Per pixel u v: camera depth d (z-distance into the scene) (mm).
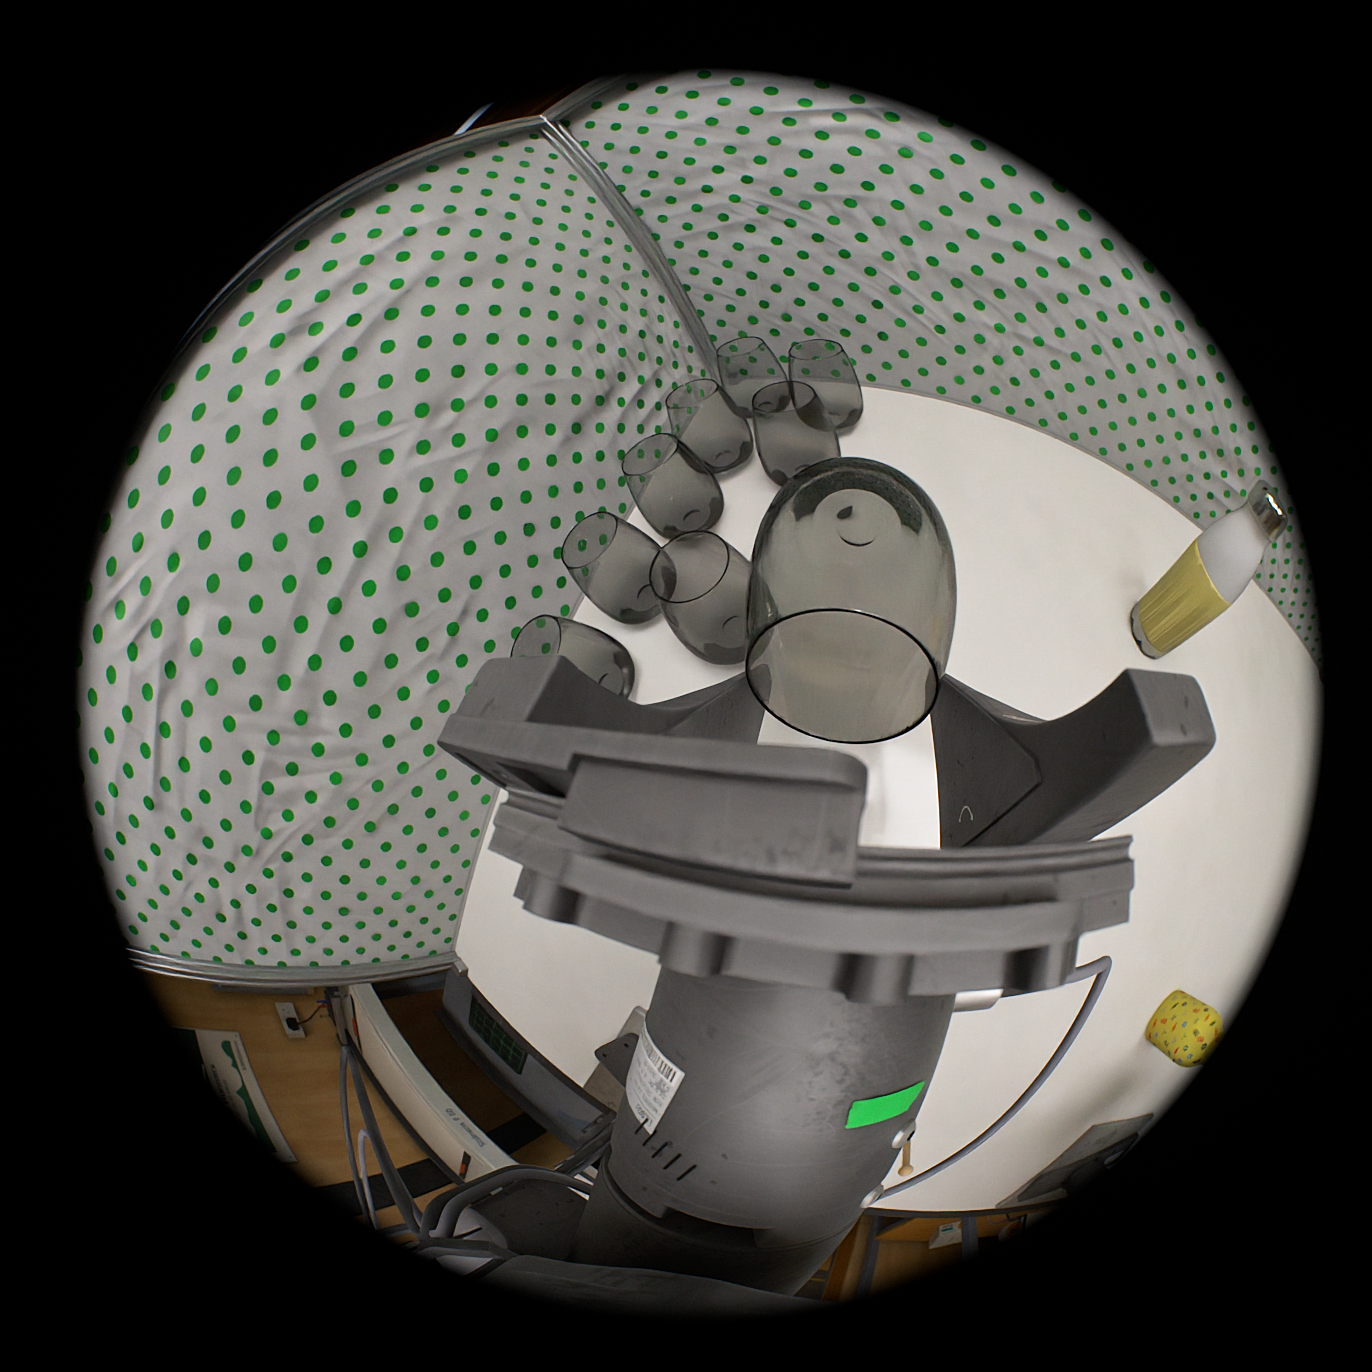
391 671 265
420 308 125
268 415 74
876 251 156
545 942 347
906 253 140
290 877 181
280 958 145
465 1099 609
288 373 67
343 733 233
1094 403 153
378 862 282
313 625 186
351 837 251
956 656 269
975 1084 140
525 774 53
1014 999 164
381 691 261
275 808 171
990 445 287
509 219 103
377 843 280
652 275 270
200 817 89
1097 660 207
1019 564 257
